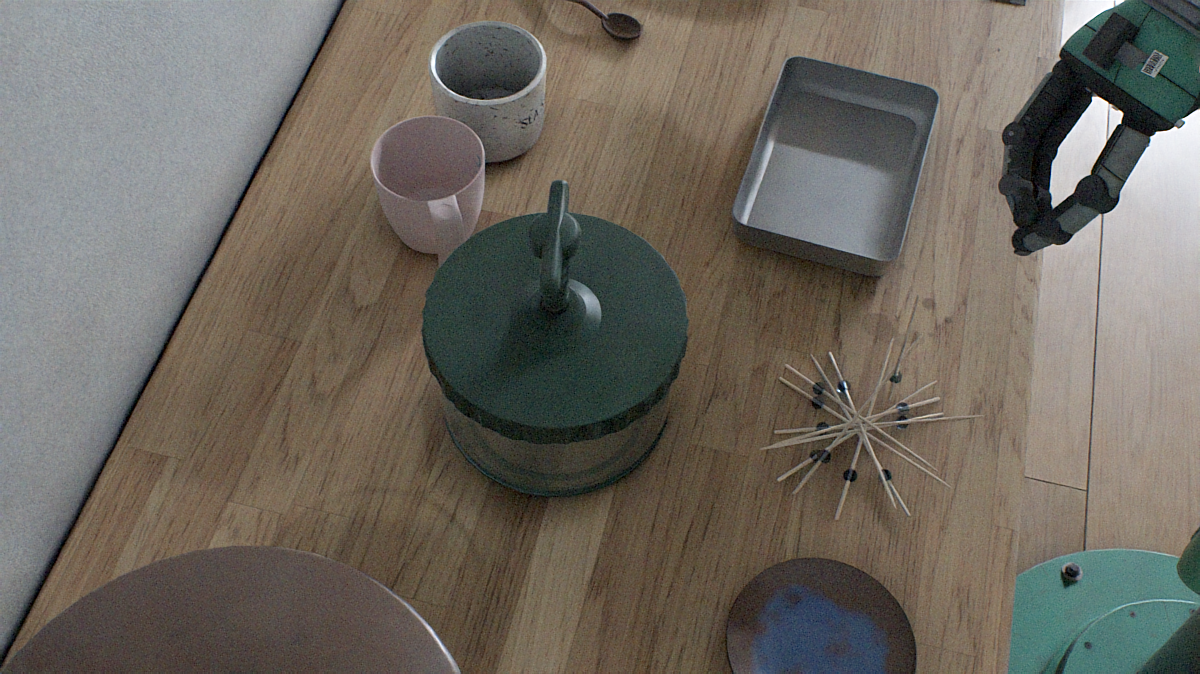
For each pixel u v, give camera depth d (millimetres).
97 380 957
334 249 1094
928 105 1165
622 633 912
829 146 1156
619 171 1142
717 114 1179
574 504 966
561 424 873
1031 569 1796
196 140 1030
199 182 1050
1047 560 1854
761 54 1221
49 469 918
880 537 953
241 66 1080
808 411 1011
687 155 1152
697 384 1024
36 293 854
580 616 919
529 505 966
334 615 641
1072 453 1948
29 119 805
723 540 951
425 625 647
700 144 1160
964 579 936
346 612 643
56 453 923
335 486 973
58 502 940
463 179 1107
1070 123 899
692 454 990
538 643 908
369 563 940
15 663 634
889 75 1207
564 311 912
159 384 1021
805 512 964
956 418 982
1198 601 1772
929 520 961
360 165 1144
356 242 1098
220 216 1102
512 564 940
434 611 920
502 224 965
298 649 625
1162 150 2276
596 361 900
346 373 1027
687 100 1188
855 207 1119
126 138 924
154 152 968
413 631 643
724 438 997
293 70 1187
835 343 1045
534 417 876
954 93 1195
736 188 1132
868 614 910
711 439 997
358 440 995
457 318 919
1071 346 2052
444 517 960
